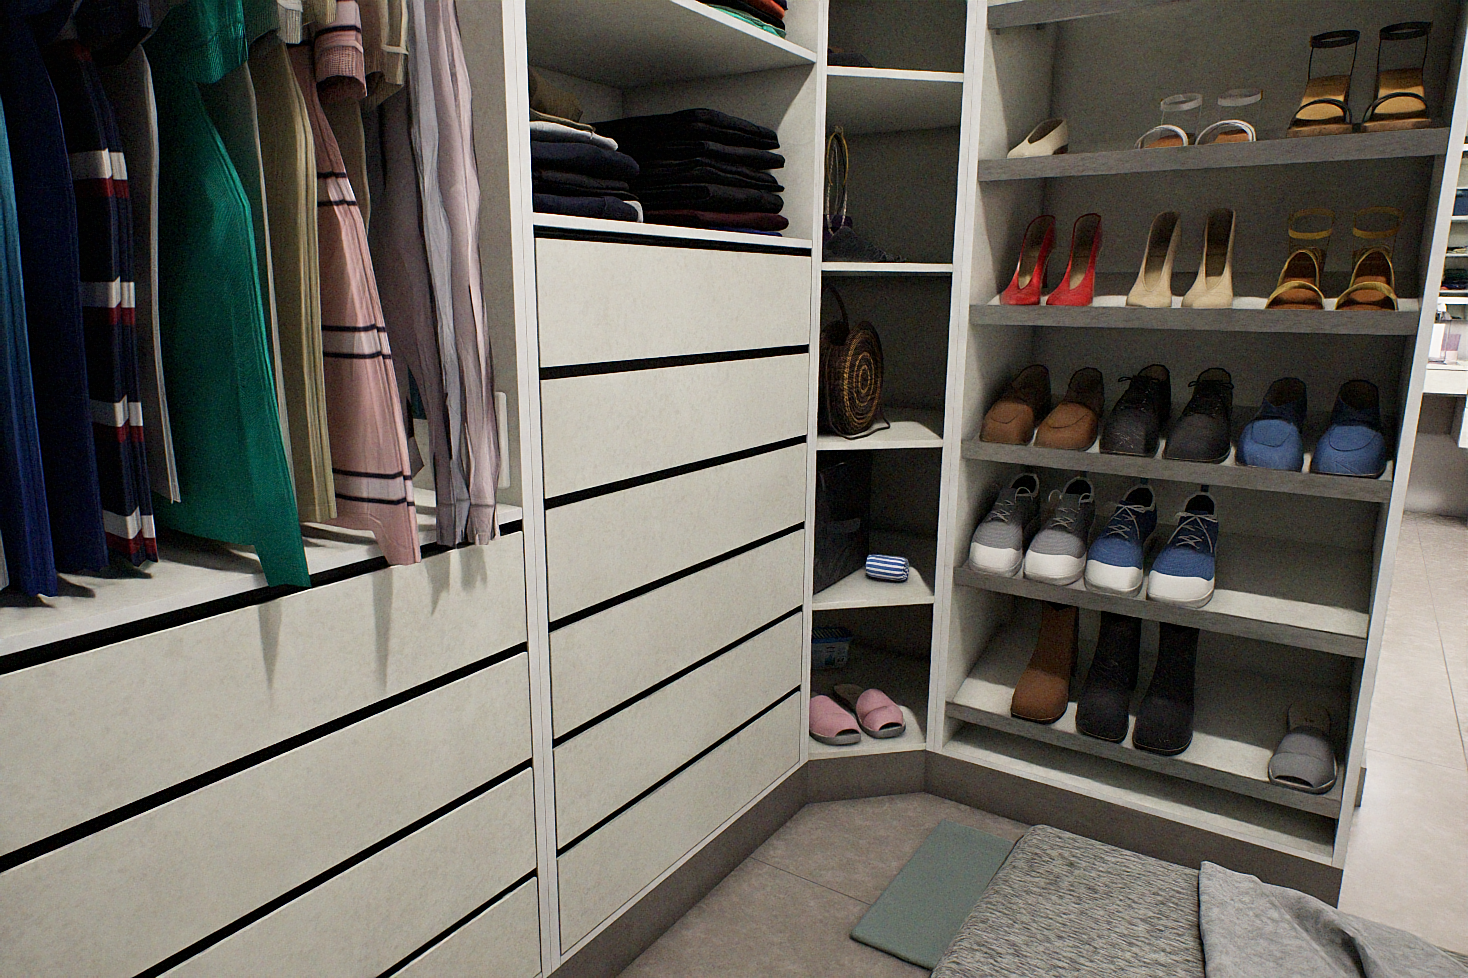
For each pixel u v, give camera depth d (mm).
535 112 1266
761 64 1655
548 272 1166
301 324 931
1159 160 1572
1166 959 881
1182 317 1593
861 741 2010
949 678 1969
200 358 885
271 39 851
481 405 1054
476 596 1134
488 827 1200
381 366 953
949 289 2259
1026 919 938
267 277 886
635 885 1489
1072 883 997
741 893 1683
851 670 2386
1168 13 1907
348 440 977
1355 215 1580
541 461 1197
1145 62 1945
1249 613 1667
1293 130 1489
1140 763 1767
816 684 2299
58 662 765
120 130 818
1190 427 1669
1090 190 2047
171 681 843
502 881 1234
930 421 2125
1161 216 1751
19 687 744
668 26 1421
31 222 761
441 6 985
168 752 849
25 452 766
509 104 1082
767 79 1697
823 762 1964
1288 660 1992
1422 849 1833
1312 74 1793
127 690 813
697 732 1585
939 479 2358
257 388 855
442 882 1146
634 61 1640
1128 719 1852
